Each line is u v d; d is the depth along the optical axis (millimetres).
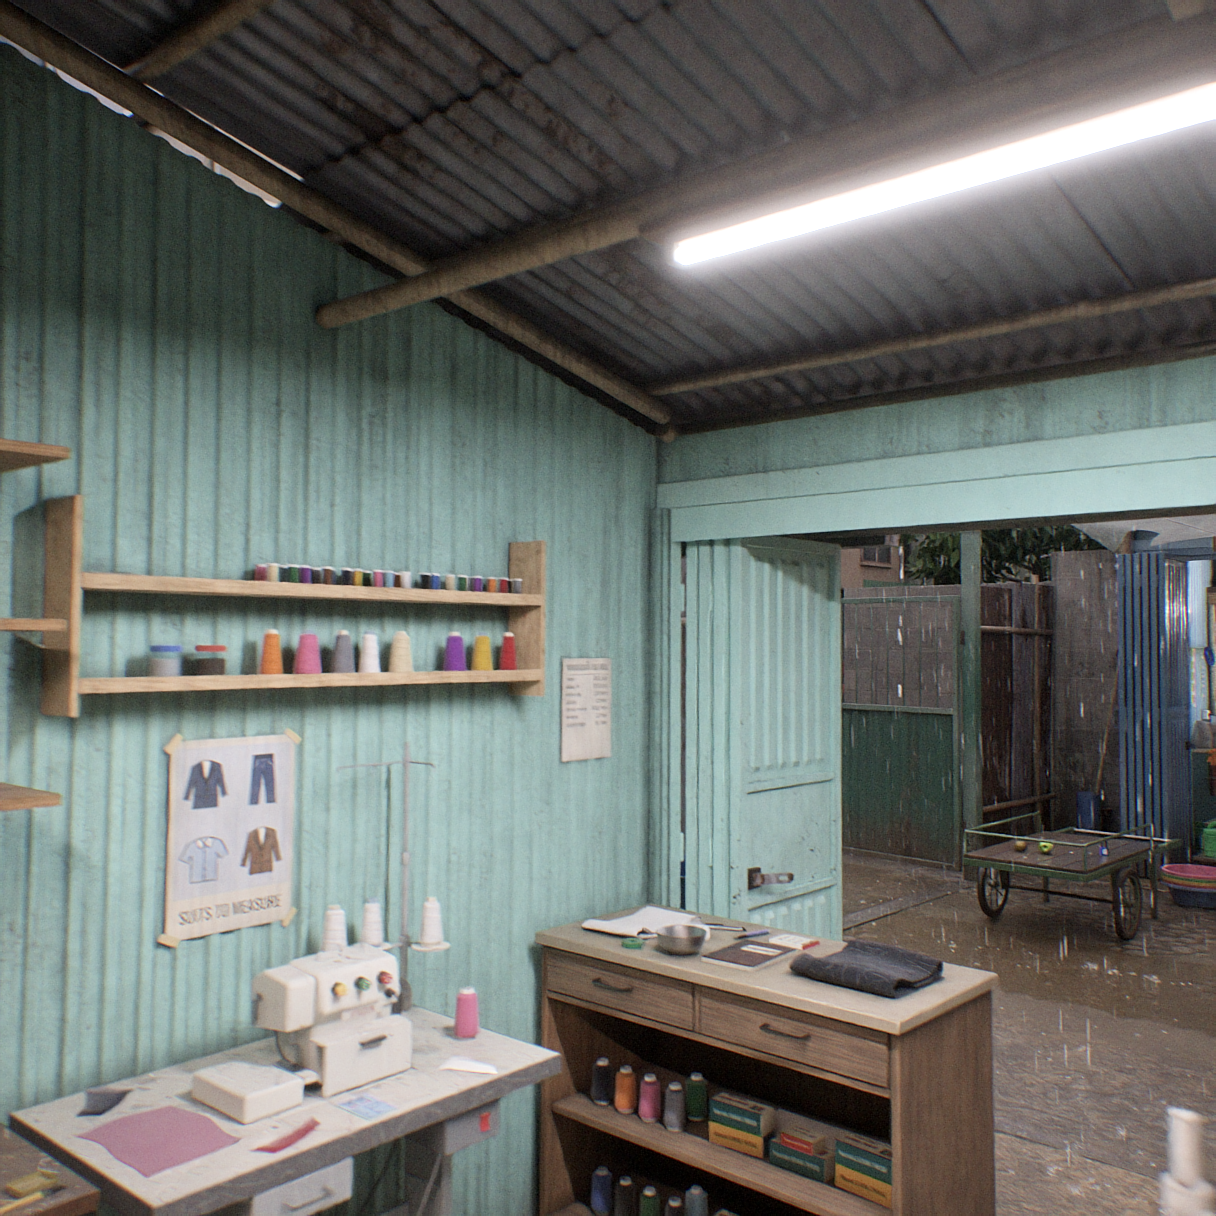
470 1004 2601
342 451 2824
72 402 2360
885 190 1799
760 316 3122
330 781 2780
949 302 2914
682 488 3640
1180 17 1743
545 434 3357
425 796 3001
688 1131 3025
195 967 2528
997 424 2976
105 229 2419
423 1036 2630
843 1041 2578
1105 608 9153
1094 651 9198
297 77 2429
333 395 2817
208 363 2580
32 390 2303
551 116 2417
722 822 3584
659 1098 3095
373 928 2728
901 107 2151
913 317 2989
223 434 2592
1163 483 2709
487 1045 2572
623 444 3598
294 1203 2036
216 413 2590
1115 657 9091
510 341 3491
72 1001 2327
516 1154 3200
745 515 3490
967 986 2735
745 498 3478
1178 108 1517
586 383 3735
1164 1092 4407
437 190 2767
